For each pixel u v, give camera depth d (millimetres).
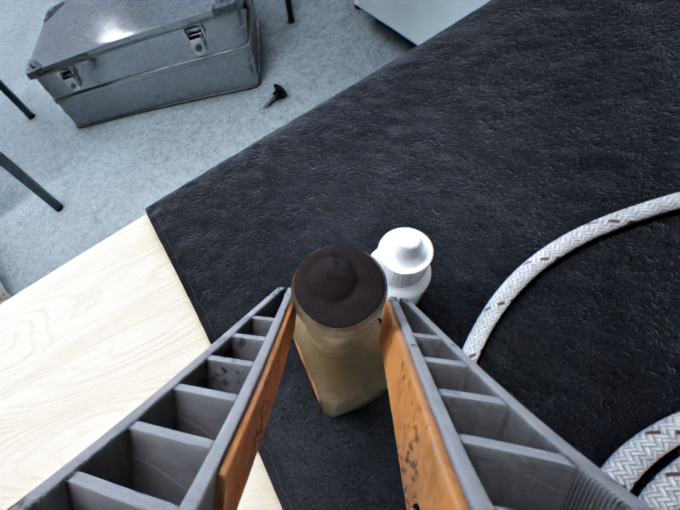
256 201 221
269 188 219
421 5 891
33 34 2246
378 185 190
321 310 74
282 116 1221
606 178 144
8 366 273
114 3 1310
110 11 1301
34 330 273
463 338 150
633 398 122
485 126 172
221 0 1038
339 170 203
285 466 168
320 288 74
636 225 136
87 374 241
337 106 213
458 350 60
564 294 138
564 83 162
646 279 130
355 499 150
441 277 162
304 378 178
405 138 190
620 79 153
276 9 1394
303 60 1254
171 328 225
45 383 253
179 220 240
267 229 213
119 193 1442
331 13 1263
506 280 146
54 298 274
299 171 214
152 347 226
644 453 113
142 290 243
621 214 134
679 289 125
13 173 1339
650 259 131
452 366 56
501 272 151
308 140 216
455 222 166
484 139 170
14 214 1693
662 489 110
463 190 168
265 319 82
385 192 187
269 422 179
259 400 55
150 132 1477
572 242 138
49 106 1864
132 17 1223
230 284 213
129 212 1389
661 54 150
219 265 219
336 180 202
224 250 221
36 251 1546
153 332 229
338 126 209
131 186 1426
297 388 178
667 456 115
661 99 145
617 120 149
